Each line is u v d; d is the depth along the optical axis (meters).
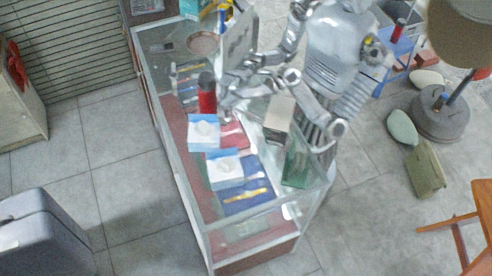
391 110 2.896
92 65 2.674
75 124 2.706
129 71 2.880
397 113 2.779
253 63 1.483
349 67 1.423
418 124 2.745
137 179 2.476
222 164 1.324
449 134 2.629
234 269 2.007
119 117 2.756
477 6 0.435
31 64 2.421
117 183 2.452
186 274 2.141
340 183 2.517
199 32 1.848
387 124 2.764
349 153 2.655
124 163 2.539
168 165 2.546
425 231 2.273
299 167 1.405
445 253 2.247
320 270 2.181
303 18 1.447
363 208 2.418
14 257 1.466
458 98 2.736
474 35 0.454
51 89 2.679
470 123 2.862
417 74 3.026
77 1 2.210
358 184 2.519
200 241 1.874
